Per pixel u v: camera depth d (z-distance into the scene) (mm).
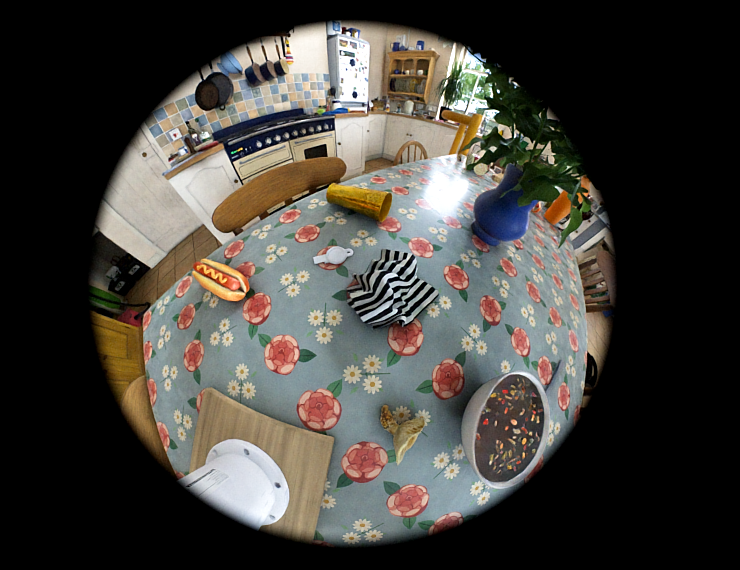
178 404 132
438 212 349
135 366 540
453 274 252
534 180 121
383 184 416
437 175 488
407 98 1616
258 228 320
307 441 125
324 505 88
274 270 258
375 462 121
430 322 210
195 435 106
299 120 889
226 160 769
